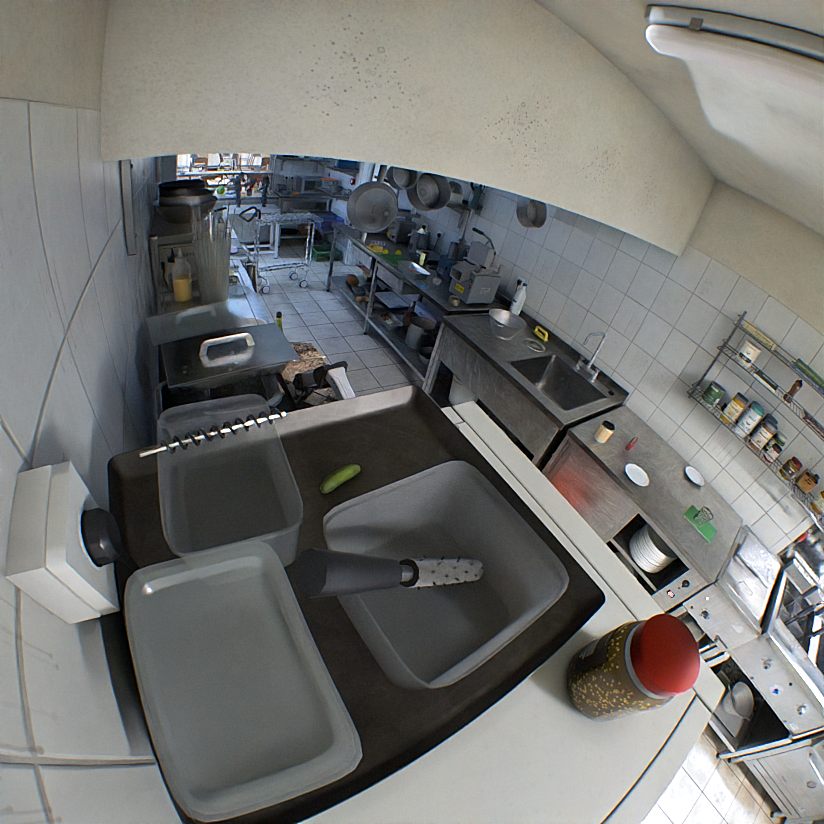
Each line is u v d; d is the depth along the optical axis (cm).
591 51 65.6
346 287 420.4
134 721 19.0
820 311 115.1
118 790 11.4
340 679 25.1
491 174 85.0
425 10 46.5
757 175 94.6
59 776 7.7
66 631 16.0
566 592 35.5
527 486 50.6
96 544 17.5
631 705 22.6
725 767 118.9
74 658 15.5
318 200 530.7
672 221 145.7
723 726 128.8
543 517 47.0
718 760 123.4
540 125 79.4
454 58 57.3
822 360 119.7
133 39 28.5
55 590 14.5
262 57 42.4
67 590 15.1
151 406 88.6
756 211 128.6
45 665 12.0
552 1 47.7
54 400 24.5
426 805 20.2
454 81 61.7
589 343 247.4
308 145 59.5
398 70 55.2
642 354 214.8
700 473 194.0
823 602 114.2
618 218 123.6
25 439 18.0
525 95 70.7
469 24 51.7
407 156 71.4
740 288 150.7
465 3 47.4
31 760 6.7
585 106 79.6
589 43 63.3
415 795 20.8
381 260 322.0
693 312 178.8
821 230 96.5
